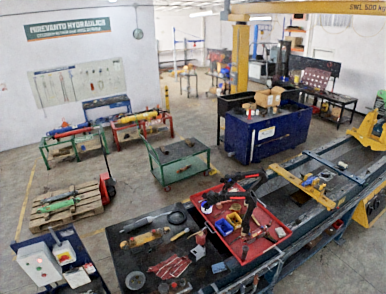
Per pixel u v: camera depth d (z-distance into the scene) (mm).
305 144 5277
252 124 3997
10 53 4528
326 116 6352
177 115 7193
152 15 5861
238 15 4666
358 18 6273
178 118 6953
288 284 2276
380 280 2167
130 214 3360
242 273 1697
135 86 6530
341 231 2578
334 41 7266
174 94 9498
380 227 2862
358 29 6386
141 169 4485
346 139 3401
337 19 6897
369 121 3202
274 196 2477
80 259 1426
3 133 5128
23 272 2342
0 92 4737
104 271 2461
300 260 2201
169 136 5825
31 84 5023
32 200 3567
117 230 1877
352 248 2609
